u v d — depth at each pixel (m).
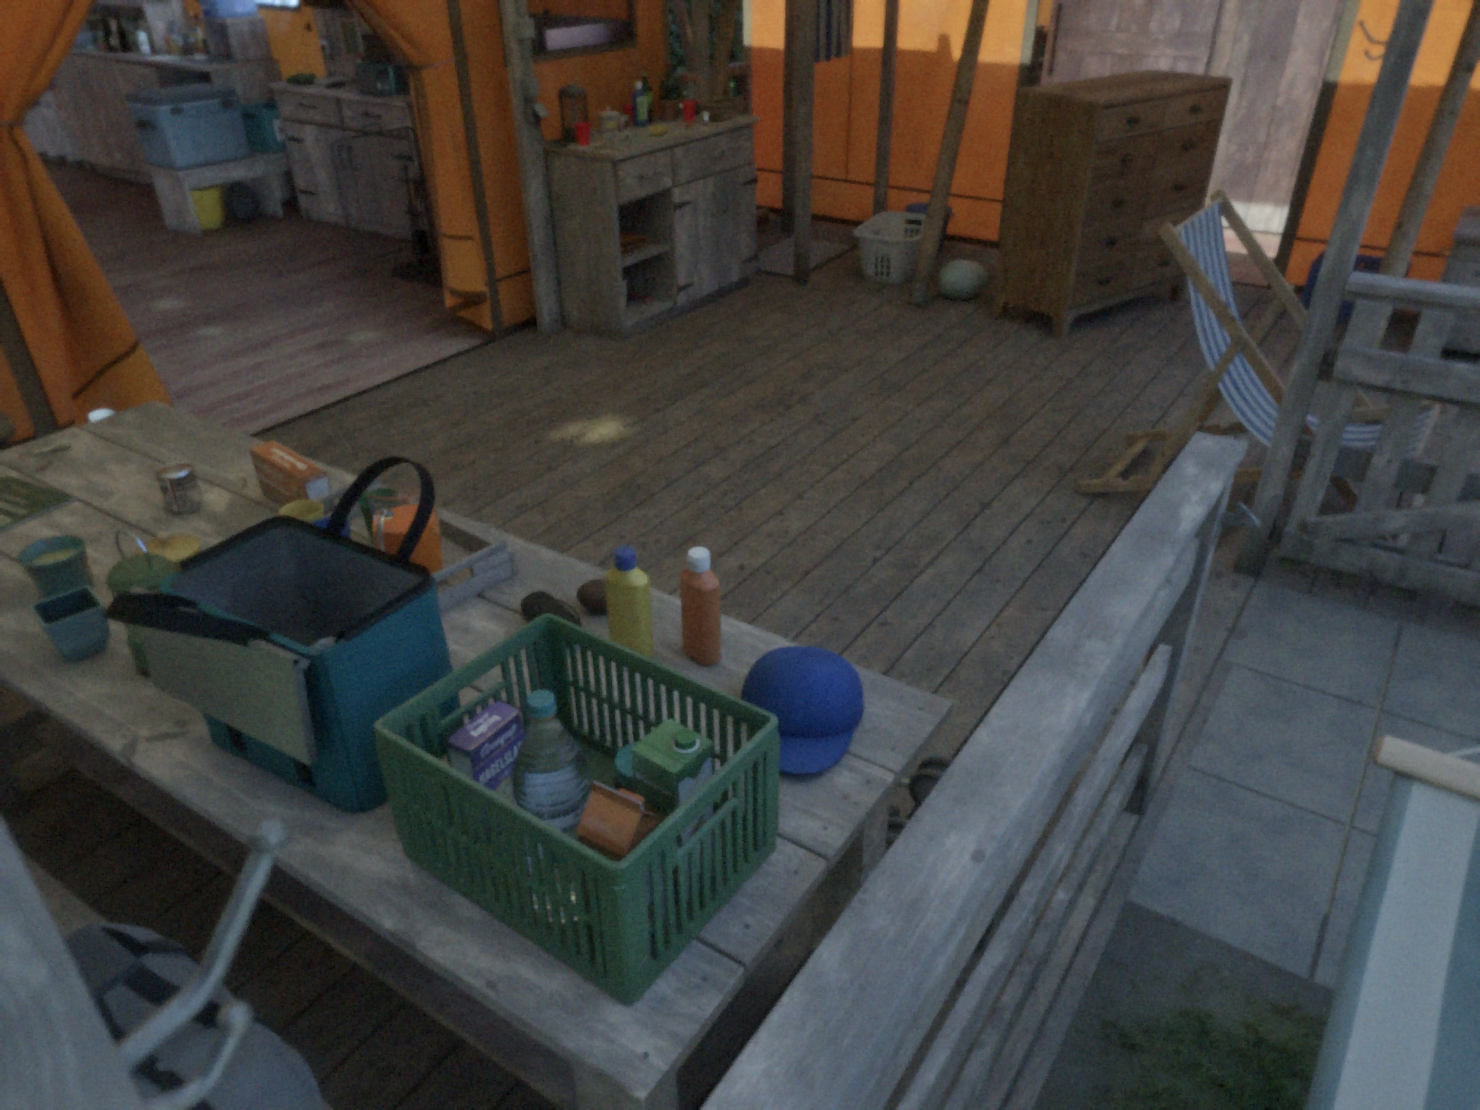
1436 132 4.392
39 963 0.273
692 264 5.480
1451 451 2.899
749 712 1.312
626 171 4.860
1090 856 2.119
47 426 3.503
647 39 5.557
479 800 1.198
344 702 1.370
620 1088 1.133
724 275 5.750
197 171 6.771
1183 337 5.246
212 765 1.550
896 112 6.602
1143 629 1.851
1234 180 6.817
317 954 2.181
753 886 1.352
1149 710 2.358
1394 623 3.161
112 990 1.317
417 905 1.330
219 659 1.380
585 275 5.187
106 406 3.731
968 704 2.847
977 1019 1.564
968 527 3.660
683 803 1.169
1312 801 2.540
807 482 3.953
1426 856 1.091
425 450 4.199
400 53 4.333
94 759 2.449
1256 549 3.336
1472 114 5.084
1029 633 3.124
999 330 5.356
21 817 2.520
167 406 2.663
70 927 1.693
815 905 1.866
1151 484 3.639
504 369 4.936
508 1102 1.910
